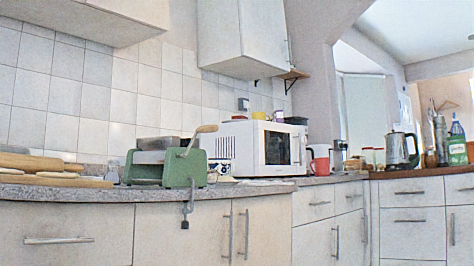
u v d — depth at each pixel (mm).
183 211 974
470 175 1420
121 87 1712
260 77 2198
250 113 2259
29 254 717
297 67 2650
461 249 1341
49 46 1543
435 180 1563
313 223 1417
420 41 4216
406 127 4664
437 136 1718
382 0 3276
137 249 875
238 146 1666
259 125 1611
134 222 894
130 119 1698
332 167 2003
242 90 2262
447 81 5250
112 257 829
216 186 1210
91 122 1573
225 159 1530
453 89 5133
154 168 1162
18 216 728
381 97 4551
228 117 2119
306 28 2658
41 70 1494
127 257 852
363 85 4608
